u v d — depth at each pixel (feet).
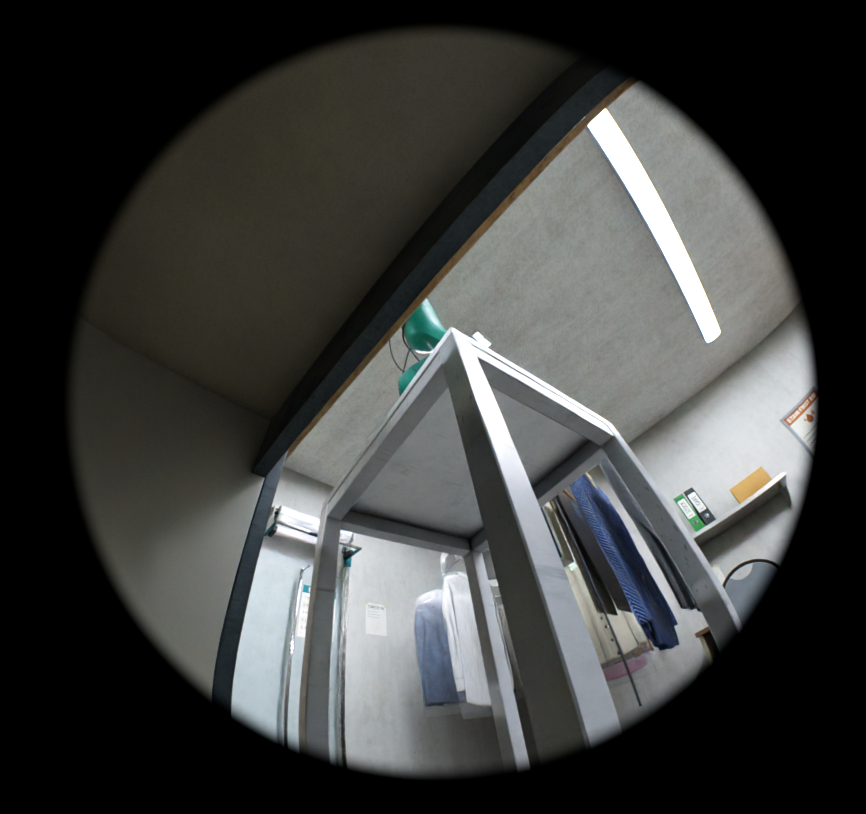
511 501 0.743
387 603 8.298
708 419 8.652
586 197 5.631
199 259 1.021
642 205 5.589
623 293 6.937
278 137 0.850
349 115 0.845
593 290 6.816
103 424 0.924
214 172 0.873
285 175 0.917
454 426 1.757
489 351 1.521
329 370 1.021
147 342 1.165
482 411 0.997
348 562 7.874
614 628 5.670
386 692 6.629
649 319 7.432
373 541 9.365
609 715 0.444
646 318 7.405
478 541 2.430
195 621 0.795
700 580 1.194
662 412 9.546
